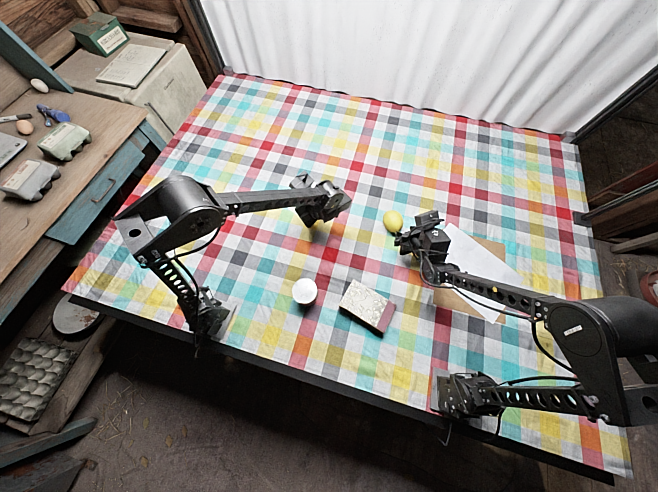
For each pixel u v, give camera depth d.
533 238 0.914
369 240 0.910
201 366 1.378
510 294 0.417
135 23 1.274
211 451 1.224
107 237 0.914
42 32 1.144
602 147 2.042
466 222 0.941
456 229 0.926
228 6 1.033
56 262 1.455
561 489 1.167
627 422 0.248
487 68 0.971
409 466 1.201
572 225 0.936
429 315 0.801
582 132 1.046
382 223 0.939
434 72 1.032
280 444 1.236
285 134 1.127
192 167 1.049
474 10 0.834
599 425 0.681
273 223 0.939
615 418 0.255
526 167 1.050
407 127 1.146
